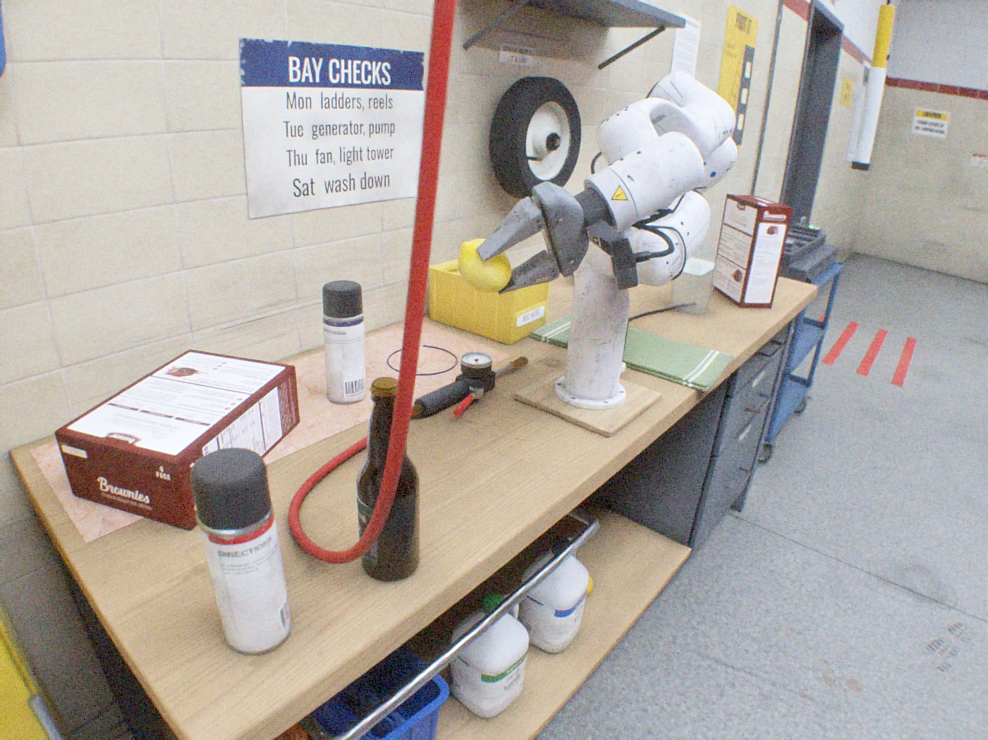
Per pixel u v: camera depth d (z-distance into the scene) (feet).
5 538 2.762
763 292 5.268
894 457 8.588
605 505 6.362
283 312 3.761
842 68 13.601
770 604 5.865
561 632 4.474
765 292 5.270
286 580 2.090
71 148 2.550
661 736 4.502
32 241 2.537
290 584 2.073
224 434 2.446
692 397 3.687
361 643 1.859
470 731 3.920
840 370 11.646
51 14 2.288
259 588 1.688
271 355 3.785
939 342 13.577
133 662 1.700
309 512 2.453
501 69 4.597
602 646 4.659
